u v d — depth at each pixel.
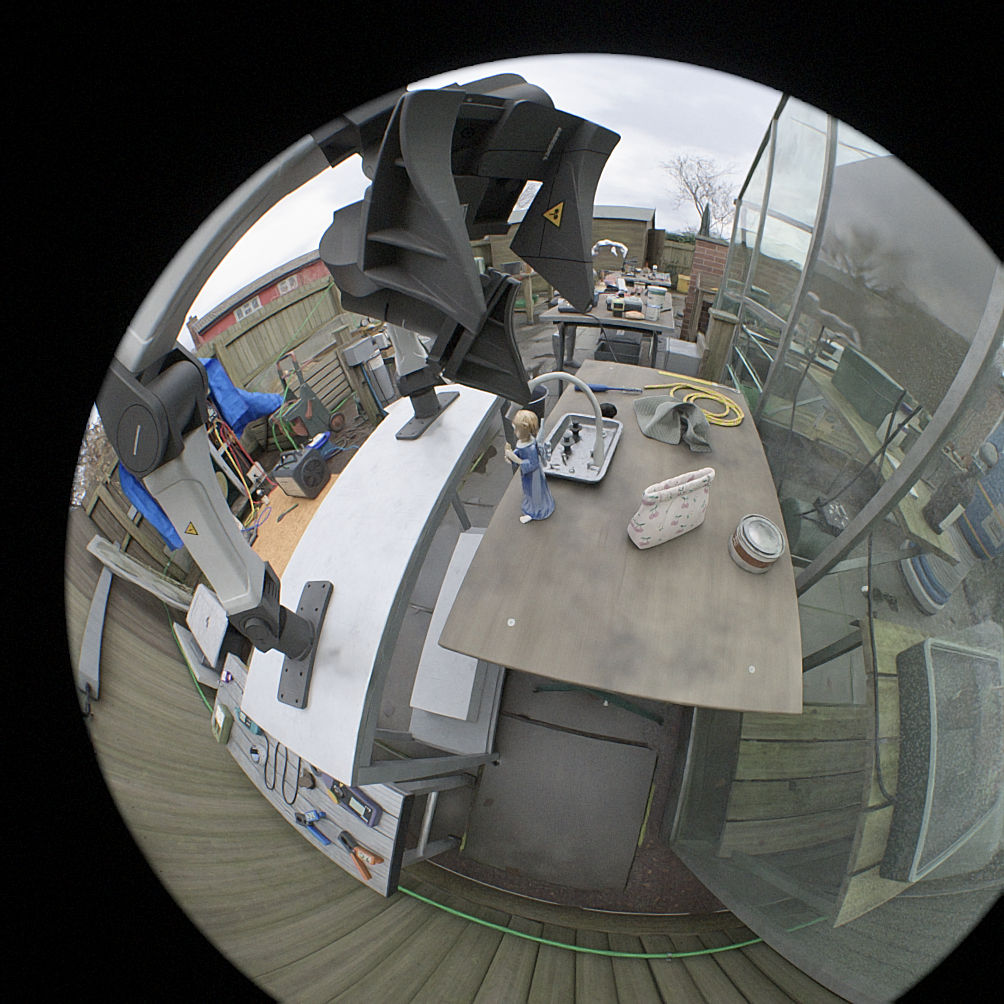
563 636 0.367
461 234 0.052
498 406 0.638
